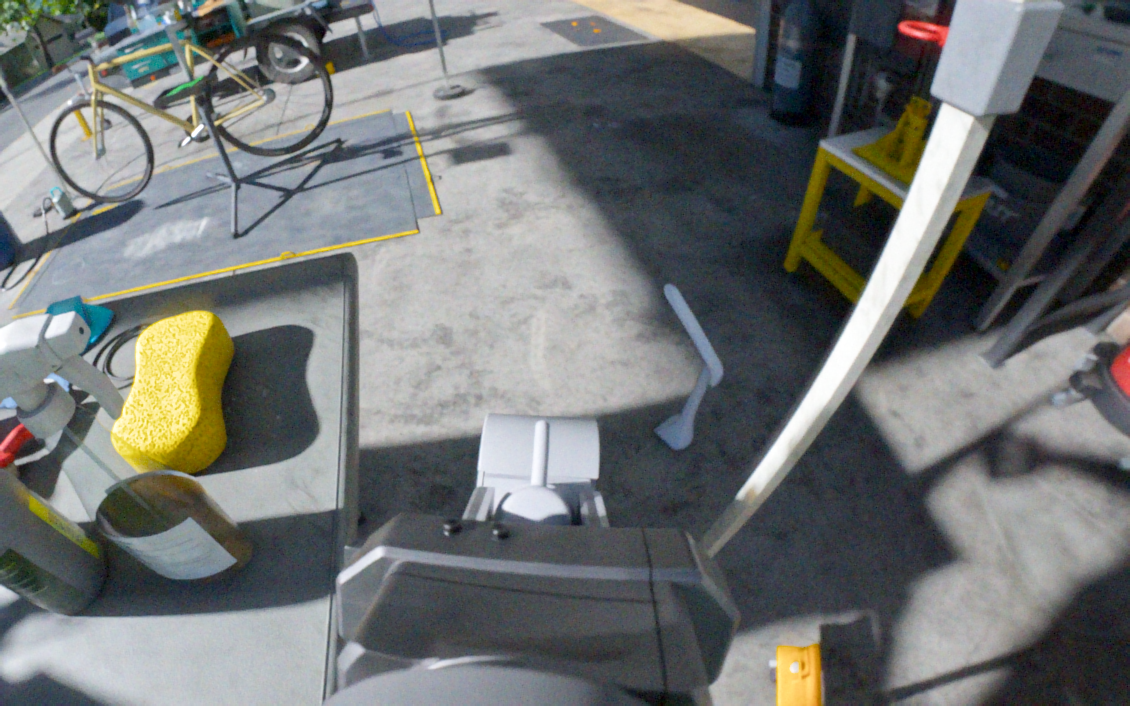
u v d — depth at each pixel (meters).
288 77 4.159
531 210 1.805
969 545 0.446
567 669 0.072
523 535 0.128
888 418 0.710
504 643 0.089
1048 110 0.518
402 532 0.141
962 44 0.126
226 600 0.367
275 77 4.172
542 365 1.280
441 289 1.648
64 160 5.112
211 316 0.566
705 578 0.090
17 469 0.546
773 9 1.621
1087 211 0.464
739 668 0.574
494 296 1.539
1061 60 0.348
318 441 0.462
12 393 0.245
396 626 0.102
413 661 0.090
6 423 0.641
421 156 2.405
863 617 0.501
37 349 0.223
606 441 1.045
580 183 1.831
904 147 0.669
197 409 0.462
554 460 0.204
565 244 1.600
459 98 2.868
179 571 0.360
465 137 2.437
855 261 0.869
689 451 0.932
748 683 0.547
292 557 0.381
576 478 0.198
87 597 0.389
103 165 4.292
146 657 0.344
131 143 4.542
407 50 4.081
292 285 0.662
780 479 0.410
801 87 1.484
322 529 0.392
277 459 0.462
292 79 4.167
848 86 1.026
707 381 0.814
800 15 1.316
